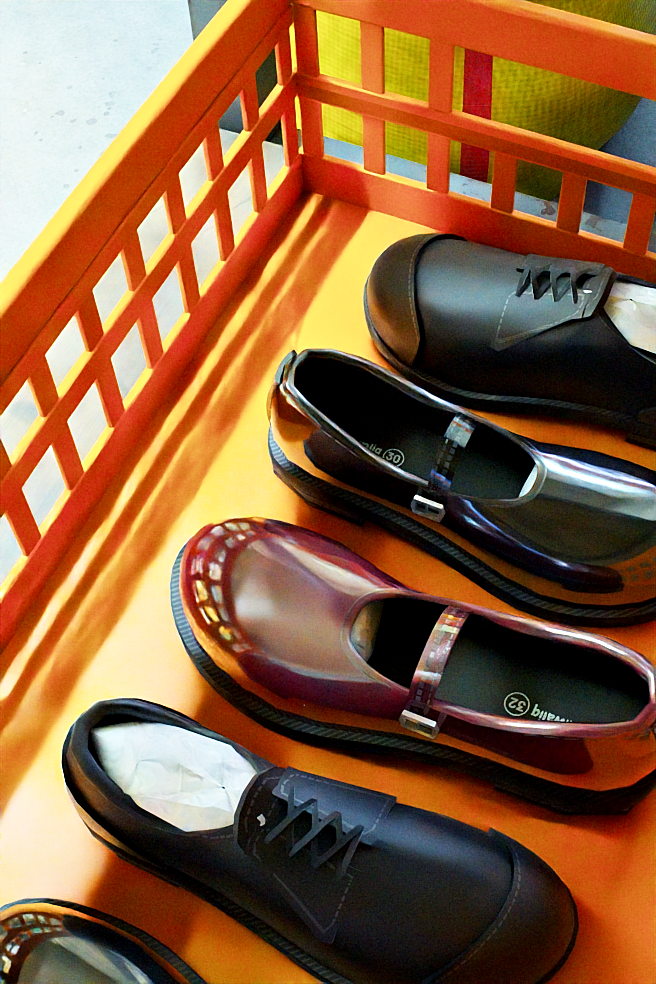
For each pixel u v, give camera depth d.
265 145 0.751
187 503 0.607
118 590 0.583
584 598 0.554
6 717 0.550
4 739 0.544
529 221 0.664
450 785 0.527
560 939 0.463
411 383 0.579
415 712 0.502
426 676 0.493
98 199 0.513
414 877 0.455
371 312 0.646
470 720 0.491
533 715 0.520
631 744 0.470
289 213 0.709
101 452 0.594
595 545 0.544
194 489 0.611
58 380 0.660
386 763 0.534
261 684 0.528
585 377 0.594
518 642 0.531
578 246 0.663
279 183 0.684
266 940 0.486
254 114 0.626
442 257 0.625
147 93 1.090
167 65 1.109
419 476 0.559
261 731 0.543
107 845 0.500
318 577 0.533
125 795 0.469
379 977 0.460
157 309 0.684
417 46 0.792
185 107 0.554
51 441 0.545
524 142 0.623
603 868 0.506
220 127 0.765
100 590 0.583
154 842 0.470
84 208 0.506
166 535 0.598
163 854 0.475
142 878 0.509
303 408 0.560
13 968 0.453
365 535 0.594
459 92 0.809
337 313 0.668
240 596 0.532
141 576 0.586
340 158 0.766
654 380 0.579
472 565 0.570
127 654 0.565
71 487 0.579
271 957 0.491
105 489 0.611
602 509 0.551
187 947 0.494
